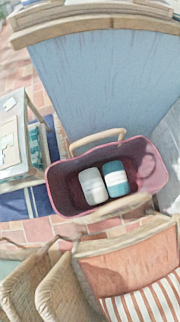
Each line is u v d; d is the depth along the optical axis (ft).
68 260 1.261
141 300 0.835
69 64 0.662
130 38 0.531
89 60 0.665
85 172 1.596
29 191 2.791
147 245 1.247
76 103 1.049
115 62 0.711
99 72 0.778
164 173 1.157
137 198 0.732
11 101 1.641
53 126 3.140
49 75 0.700
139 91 1.055
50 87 0.801
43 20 0.367
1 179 1.570
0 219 2.649
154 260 1.185
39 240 2.538
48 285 0.735
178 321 0.432
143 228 1.671
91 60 0.667
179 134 1.471
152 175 1.437
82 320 0.760
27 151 1.549
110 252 1.308
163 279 0.998
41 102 3.383
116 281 1.132
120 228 2.543
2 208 2.714
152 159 1.344
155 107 1.374
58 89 0.842
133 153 1.707
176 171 1.733
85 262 1.257
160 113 1.540
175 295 0.734
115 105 1.205
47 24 0.360
